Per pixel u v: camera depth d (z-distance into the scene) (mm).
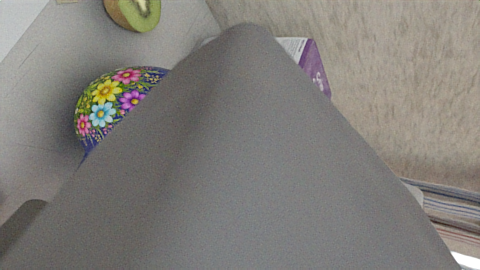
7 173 266
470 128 470
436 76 416
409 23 368
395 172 659
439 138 515
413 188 419
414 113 490
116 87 257
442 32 362
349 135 53
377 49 417
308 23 427
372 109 521
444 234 620
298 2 405
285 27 449
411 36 381
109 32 324
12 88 260
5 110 258
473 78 396
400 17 366
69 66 296
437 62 397
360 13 383
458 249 864
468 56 374
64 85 294
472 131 473
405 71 429
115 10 290
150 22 318
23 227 80
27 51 265
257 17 454
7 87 257
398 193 58
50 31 278
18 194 275
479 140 483
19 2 256
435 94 442
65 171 307
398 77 442
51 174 296
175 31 399
